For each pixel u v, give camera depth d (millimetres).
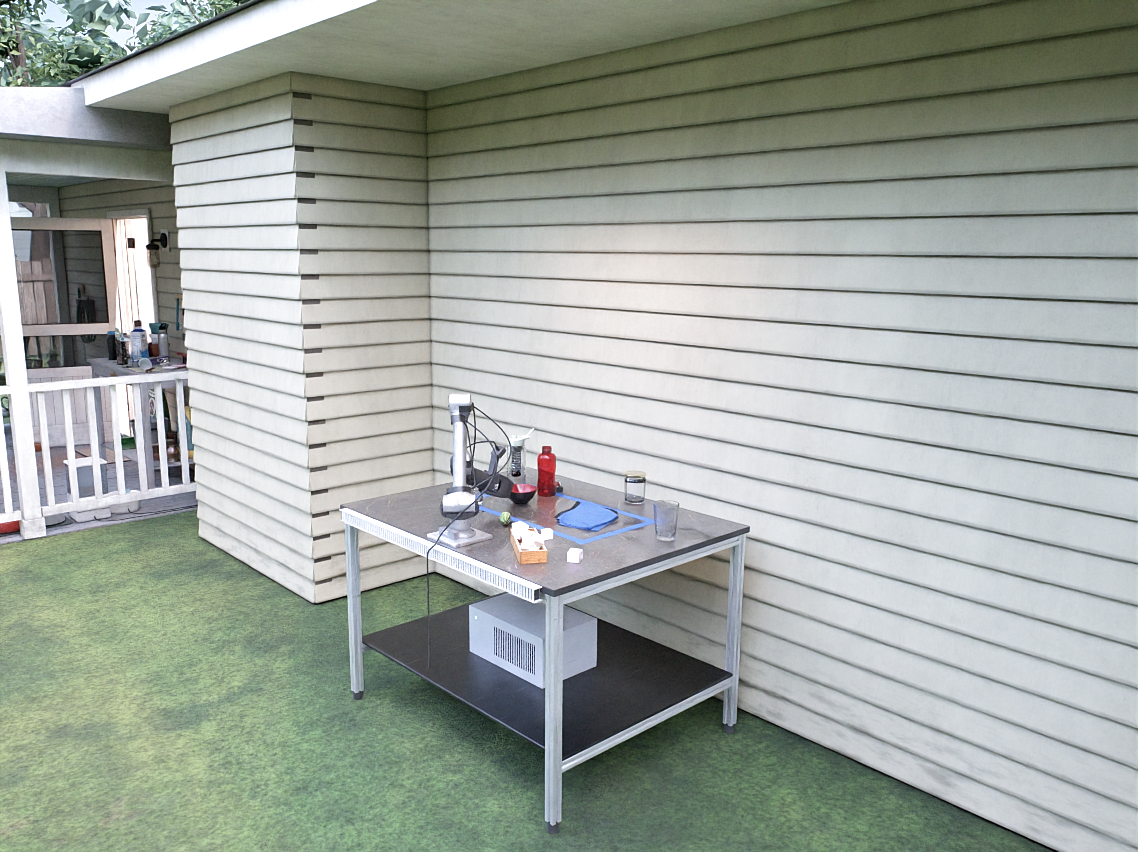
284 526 4726
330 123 4252
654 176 3544
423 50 3636
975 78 2620
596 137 3753
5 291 5270
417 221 4632
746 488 3407
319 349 4381
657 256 3590
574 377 4017
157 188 7114
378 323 4578
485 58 3777
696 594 3652
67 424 5621
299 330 4331
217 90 4603
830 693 3250
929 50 2704
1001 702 2794
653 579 3818
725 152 3280
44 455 5560
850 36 2890
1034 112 2518
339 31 3330
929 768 3002
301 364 4347
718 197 3338
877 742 3135
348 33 3360
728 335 3377
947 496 2841
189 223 5125
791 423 3232
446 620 3786
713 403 3464
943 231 2747
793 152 3091
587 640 3326
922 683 2975
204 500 5483
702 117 3337
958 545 2831
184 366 6585
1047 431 2602
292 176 4195
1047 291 2548
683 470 3626
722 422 3451
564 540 3071
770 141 3141
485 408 4522
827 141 2982
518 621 3313
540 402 4203
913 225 2815
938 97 2713
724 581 3534
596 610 4103
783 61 3069
